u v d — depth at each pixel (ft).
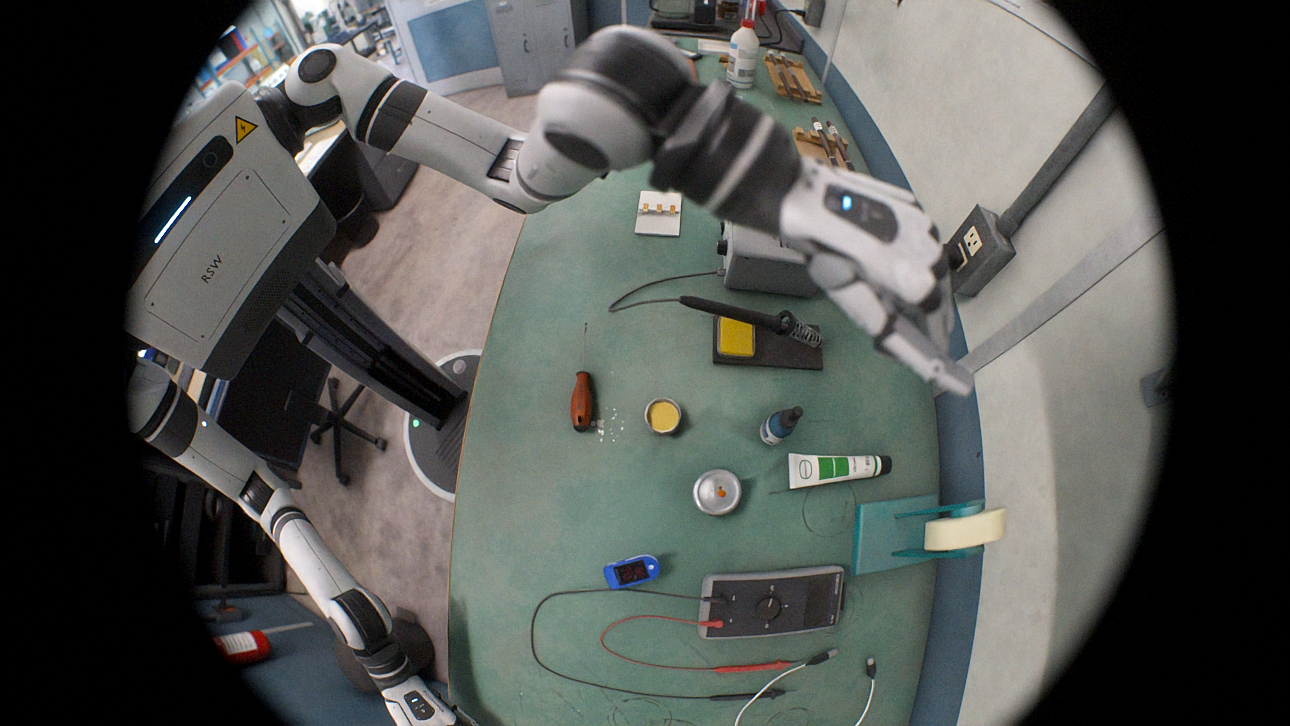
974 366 1.306
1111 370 0.514
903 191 0.538
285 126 0.687
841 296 0.535
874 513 1.334
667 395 1.647
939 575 1.207
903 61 1.552
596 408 1.623
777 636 1.188
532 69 7.111
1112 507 0.418
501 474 1.495
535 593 1.282
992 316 1.187
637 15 6.789
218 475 0.789
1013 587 0.722
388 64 11.424
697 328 1.777
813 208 0.515
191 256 0.530
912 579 1.233
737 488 1.388
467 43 6.875
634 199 2.119
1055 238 0.754
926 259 0.472
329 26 12.201
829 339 1.756
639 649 1.184
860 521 1.329
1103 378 0.546
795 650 1.149
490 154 1.262
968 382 0.466
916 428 1.554
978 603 0.870
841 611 1.212
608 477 1.502
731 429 1.584
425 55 6.927
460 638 1.150
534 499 1.456
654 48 0.447
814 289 1.754
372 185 5.532
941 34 1.092
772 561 1.342
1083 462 0.582
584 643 1.191
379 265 5.669
